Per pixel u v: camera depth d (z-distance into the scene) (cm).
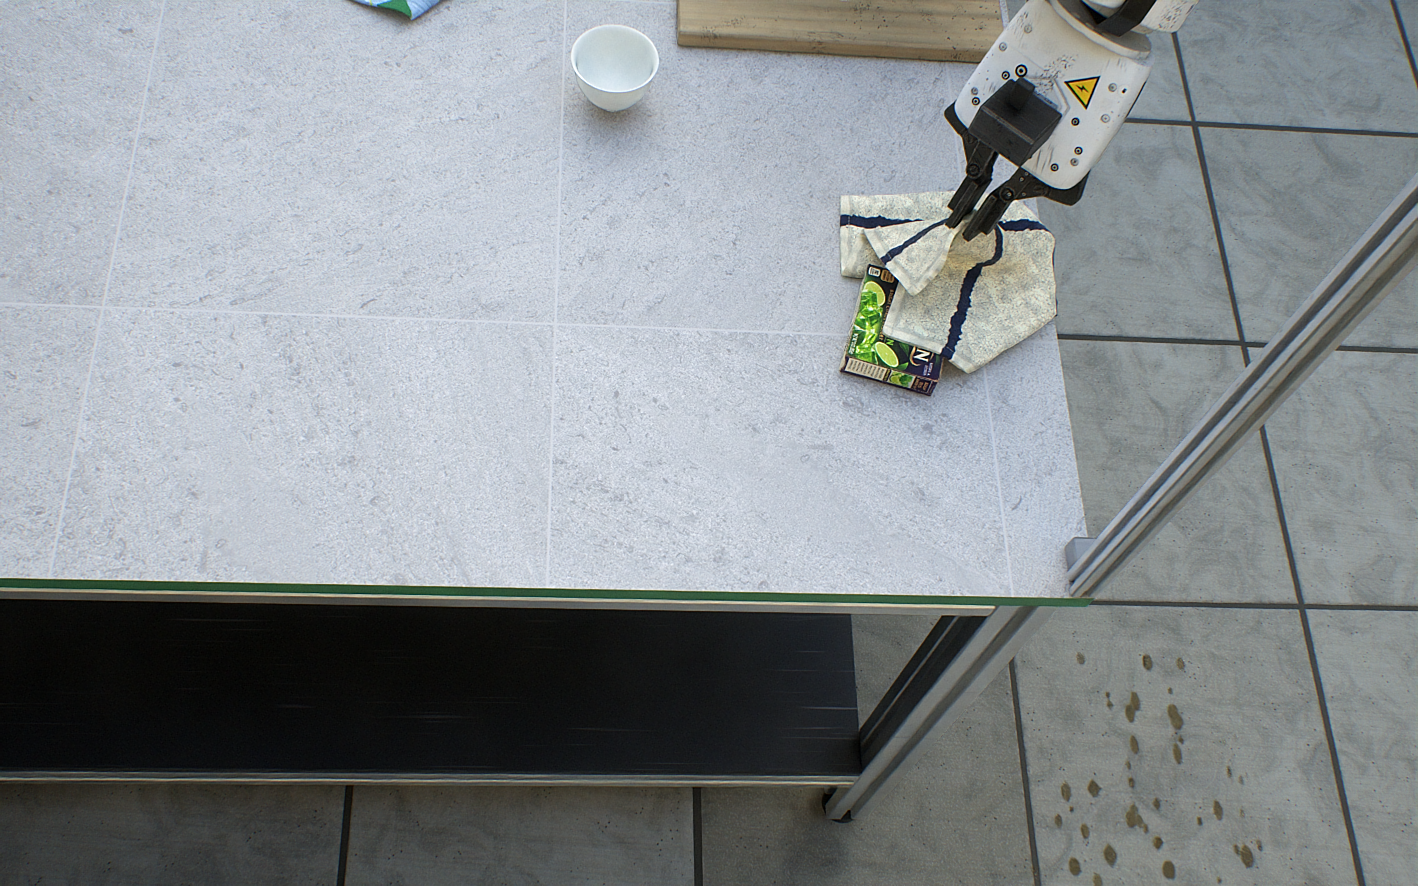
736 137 117.9
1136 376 205.1
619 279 110.5
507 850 166.3
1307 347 71.4
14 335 102.9
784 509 103.0
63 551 96.1
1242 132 228.4
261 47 117.0
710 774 149.5
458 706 149.4
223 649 149.6
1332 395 207.3
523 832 167.4
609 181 114.6
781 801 172.3
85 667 147.2
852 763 151.0
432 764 146.4
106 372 102.4
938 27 123.4
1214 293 213.2
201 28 117.3
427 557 98.6
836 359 109.2
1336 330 70.3
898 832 172.0
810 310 111.0
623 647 154.2
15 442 99.3
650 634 155.2
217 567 96.7
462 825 167.0
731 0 122.4
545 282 109.6
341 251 109.0
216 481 99.5
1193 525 195.1
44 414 100.4
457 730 148.3
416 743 147.2
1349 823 178.6
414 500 100.4
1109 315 209.4
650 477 103.1
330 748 146.1
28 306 104.1
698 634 155.7
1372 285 67.2
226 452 100.6
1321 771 181.0
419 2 119.1
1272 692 185.2
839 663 155.9
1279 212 221.7
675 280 110.9
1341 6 243.5
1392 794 180.6
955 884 169.9
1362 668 188.1
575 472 102.7
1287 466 201.0
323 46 117.7
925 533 103.3
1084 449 198.8
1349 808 179.4
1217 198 221.7
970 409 108.4
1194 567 192.2
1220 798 178.0
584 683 151.9
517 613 154.7
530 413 104.4
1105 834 174.5
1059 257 213.3
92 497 98.0
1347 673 187.5
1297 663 187.4
